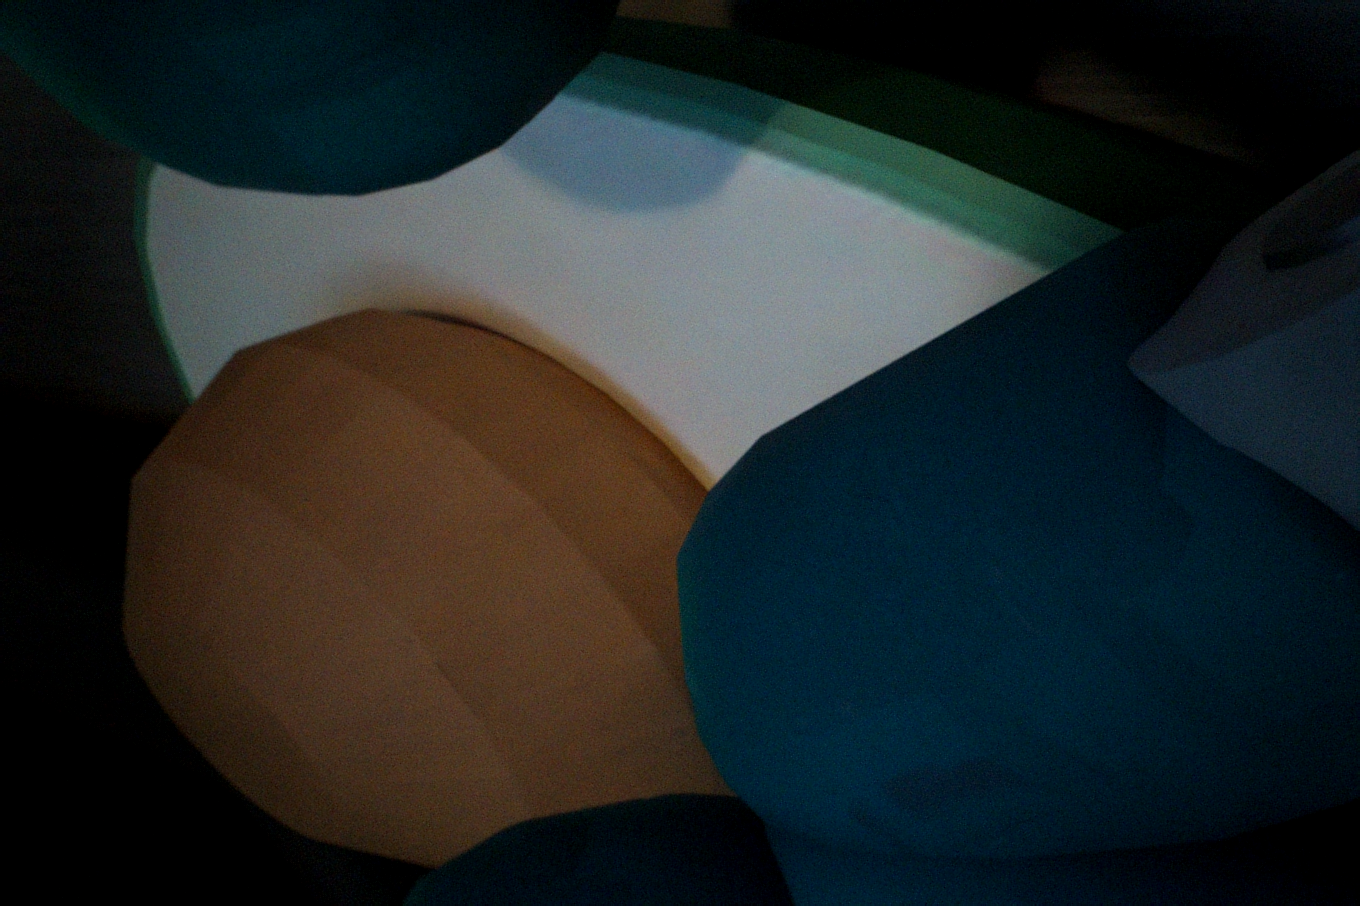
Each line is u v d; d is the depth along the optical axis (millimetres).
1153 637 64
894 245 99
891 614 67
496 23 75
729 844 74
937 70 140
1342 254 60
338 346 120
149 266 154
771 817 73
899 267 100
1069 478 64
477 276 124
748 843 74
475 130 79
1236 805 68
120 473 235
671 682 115
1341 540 61
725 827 74
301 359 120
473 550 113
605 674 114
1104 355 65
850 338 105
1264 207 100
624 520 115
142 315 246
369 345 120
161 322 158
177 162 78
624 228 112
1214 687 64
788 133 100
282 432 117
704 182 105
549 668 113
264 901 219
